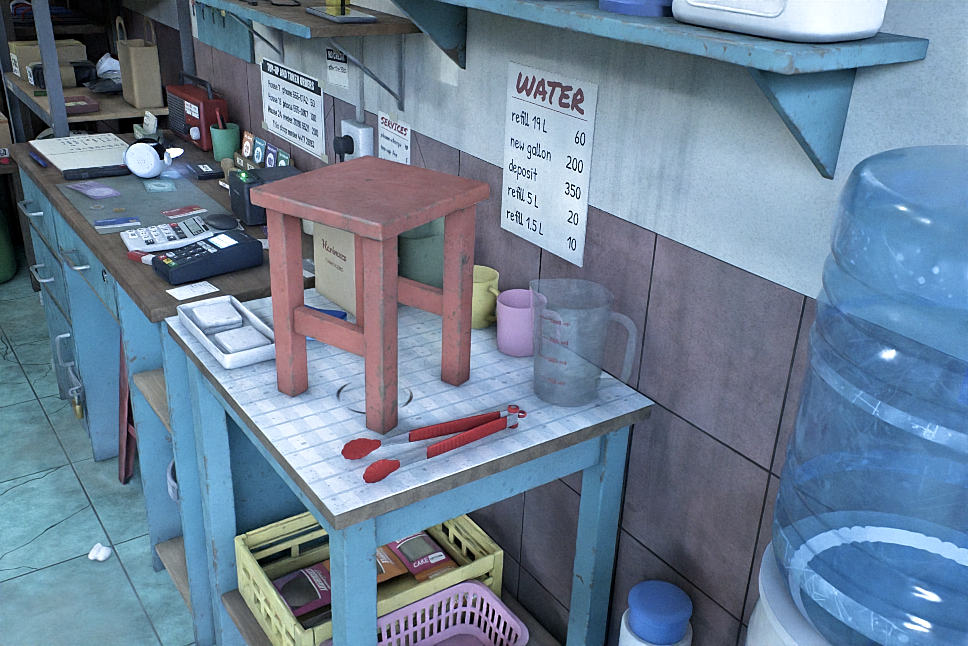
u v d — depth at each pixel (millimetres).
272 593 1545
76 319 2309
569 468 1336
